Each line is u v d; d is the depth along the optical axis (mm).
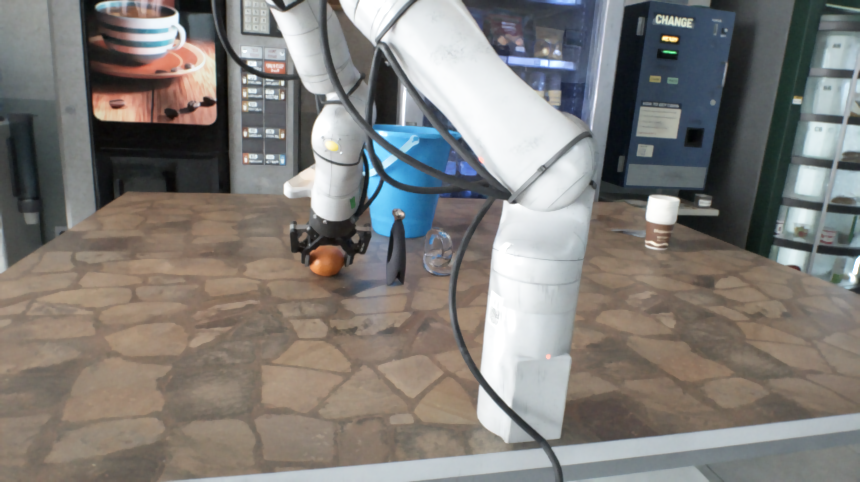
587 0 2036
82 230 1190
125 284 909
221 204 1521
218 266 1028
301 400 617
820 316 987
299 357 713
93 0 1595
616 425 611
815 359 809
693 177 2488
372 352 741
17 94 2349
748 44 2594
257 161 1839
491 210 1690
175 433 542
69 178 1726
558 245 539
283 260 1089
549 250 531
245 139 1817
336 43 666
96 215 1319
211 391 620
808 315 988
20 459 486
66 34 1621
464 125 509
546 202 497
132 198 1519
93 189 1751
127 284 910
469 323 856
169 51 1678
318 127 728
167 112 1722
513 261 533
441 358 738
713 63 2363
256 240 1209
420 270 1088
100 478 473
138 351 696
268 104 1801
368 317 851
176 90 1711
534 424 567
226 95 1767
